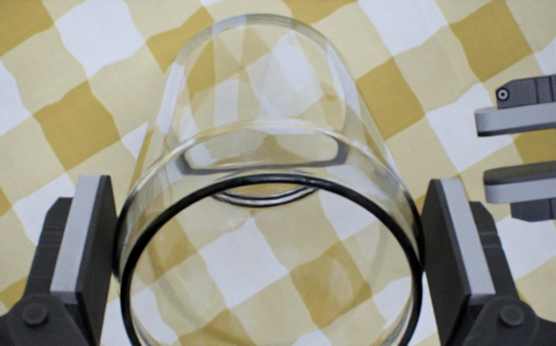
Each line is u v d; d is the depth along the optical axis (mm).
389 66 327
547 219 180
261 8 321
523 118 174
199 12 320
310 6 323
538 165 190
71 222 147
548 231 340
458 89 330
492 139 333
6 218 323
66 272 137
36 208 324
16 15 315
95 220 148
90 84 320
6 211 323
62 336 124
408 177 333
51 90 319
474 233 149
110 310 331
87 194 154
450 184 161
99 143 323
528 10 328
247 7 321
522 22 329
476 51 329
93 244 144
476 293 137
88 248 142
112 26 318
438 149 332
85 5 316
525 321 130
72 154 323
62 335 124
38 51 317
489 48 329
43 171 322
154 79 322
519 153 335
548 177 174
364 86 327
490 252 150
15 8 314
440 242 156
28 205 324
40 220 325
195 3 319
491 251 151
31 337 123
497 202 180
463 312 141
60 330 125
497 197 180
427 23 326
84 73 319
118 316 331
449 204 156
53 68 318
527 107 174
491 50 329
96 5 317
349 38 325
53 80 319
